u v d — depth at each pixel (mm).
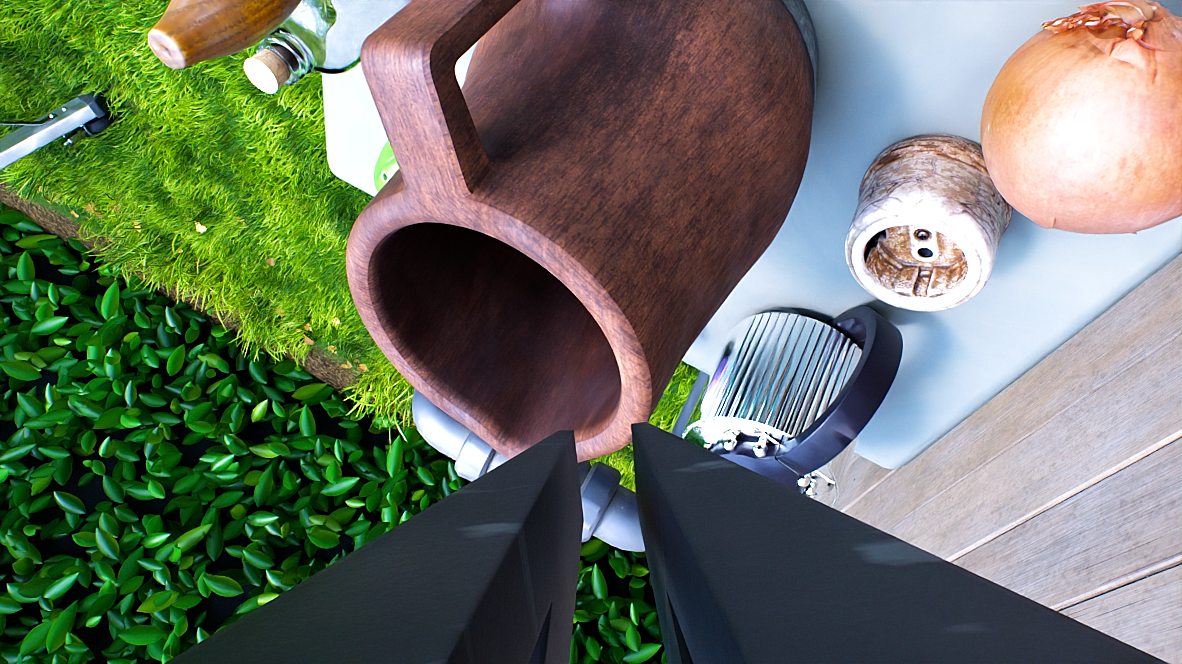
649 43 259
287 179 1917
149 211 2250
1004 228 344
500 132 238
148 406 2529
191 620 2275
